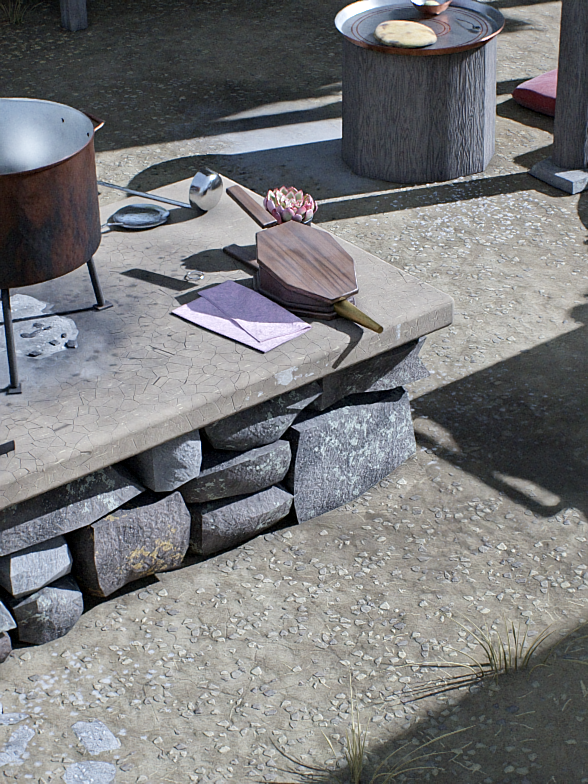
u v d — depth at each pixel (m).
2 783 2.631
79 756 2.678
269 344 3.009
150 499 2.959
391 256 4.106
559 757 2.652
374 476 3.271
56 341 3.031
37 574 2.829
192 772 2.642
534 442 3.401
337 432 3.165
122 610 2.983
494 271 4.029
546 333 3.775
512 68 5.137
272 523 3.147
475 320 3.831
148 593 3.022
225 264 3.283
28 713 2.764
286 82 5.081
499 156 4.590
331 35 5.414
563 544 3.117
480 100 4.407
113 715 2.756
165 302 3.158
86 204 2.866
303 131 4.762
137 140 4.737
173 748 2.688
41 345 3.025
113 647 2.899
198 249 3.339
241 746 2.689
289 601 2.994
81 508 2.850
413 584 3.027
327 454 3.159
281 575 3.058
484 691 2.785
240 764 2.655
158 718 2.747
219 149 4.671
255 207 3.212
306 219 3.262
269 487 3.115
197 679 2.825
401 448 3.306
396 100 4.353
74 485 2.842
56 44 5.399
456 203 4.349
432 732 2.706
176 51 5.323
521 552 3.100
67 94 5.038
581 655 2.855
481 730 2.707
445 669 2.833
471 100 4.393
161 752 2.681
